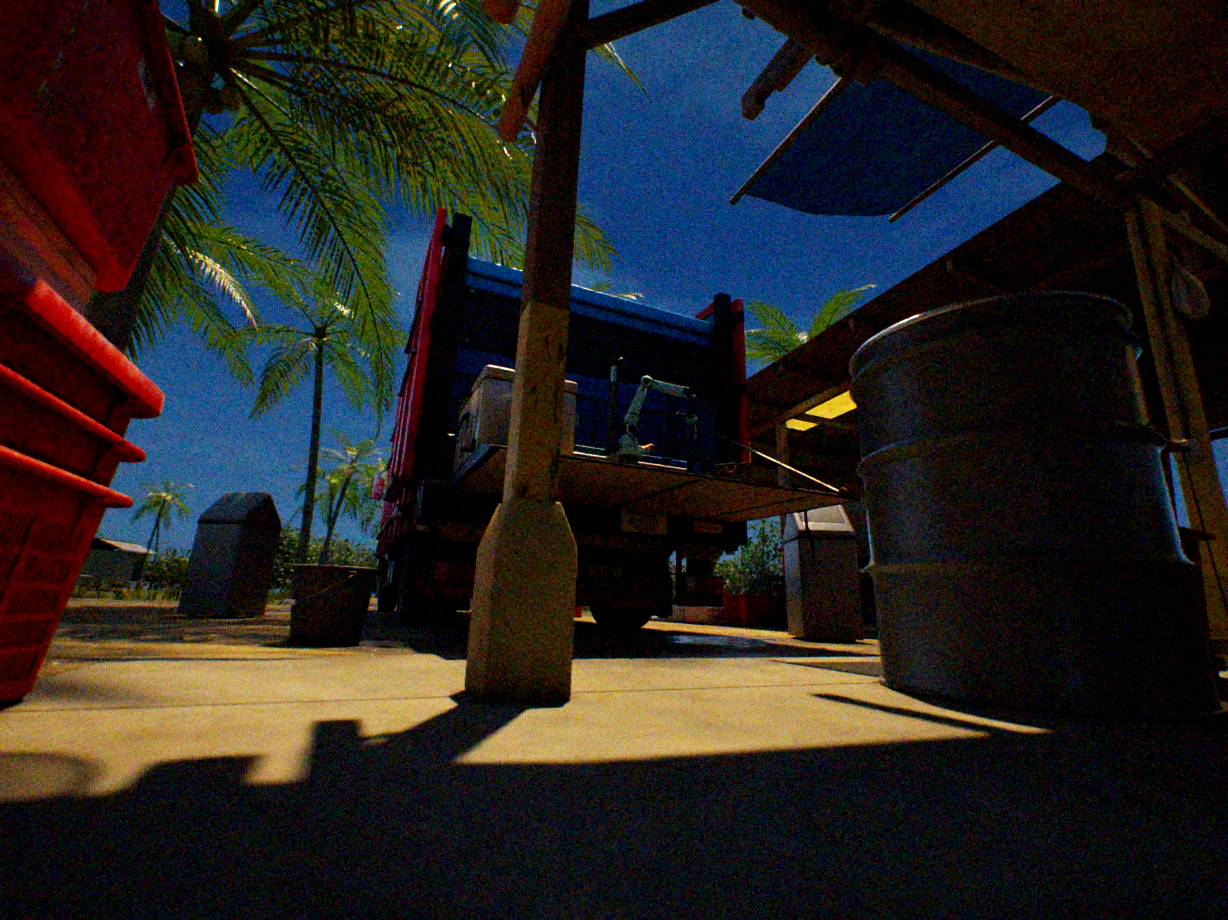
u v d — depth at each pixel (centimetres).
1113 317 124.6
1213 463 242.0
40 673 109.3
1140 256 270.9
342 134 651.5
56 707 79.3
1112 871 38.7
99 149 81.0
